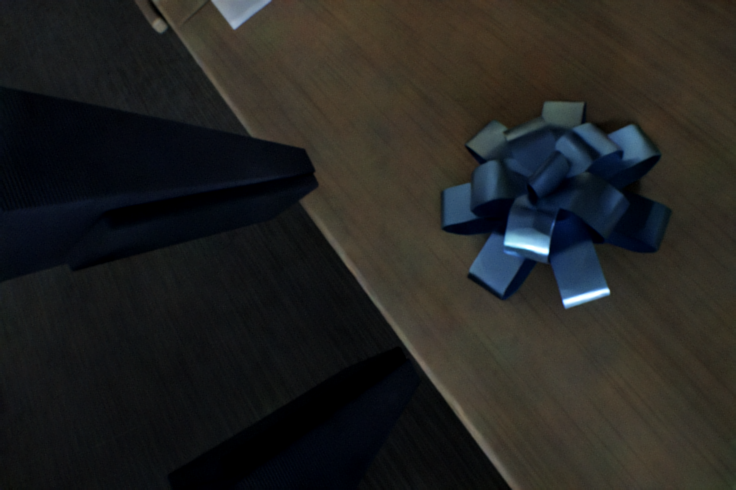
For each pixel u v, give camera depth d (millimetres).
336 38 236
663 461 138
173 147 61
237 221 76
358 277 192
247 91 245
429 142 200
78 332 1504
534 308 166
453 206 176
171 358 1351
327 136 218
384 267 189
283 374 1222
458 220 173
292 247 1332
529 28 202
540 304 165
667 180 163
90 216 54
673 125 168
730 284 146
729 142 160
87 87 1920
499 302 170
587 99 183
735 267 147
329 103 224
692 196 159
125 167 55
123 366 1400
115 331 1452
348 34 235
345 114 219
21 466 1416
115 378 1396
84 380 1434
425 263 184
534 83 193
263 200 73
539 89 191
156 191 57
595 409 149
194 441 1245
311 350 1218
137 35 1917
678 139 166
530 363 160
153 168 57
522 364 161
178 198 62
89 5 2145
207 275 1399
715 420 136
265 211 79
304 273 1294
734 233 150
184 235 70
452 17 217
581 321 159
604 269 162
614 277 160
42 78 2077
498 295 163
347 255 196
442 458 1035
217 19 273
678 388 143
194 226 68
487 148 177
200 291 1390
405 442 1072
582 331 158
